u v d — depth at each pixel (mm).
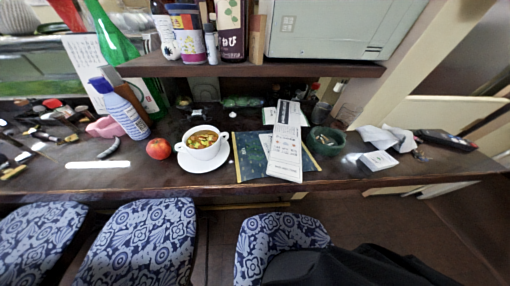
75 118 516
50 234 467
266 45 334
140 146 425
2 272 388
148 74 336
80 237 499
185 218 520
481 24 584
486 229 1023
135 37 467
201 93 632
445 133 499
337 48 319
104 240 460
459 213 1121
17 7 458
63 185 322
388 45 317
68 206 545
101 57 471
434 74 764
